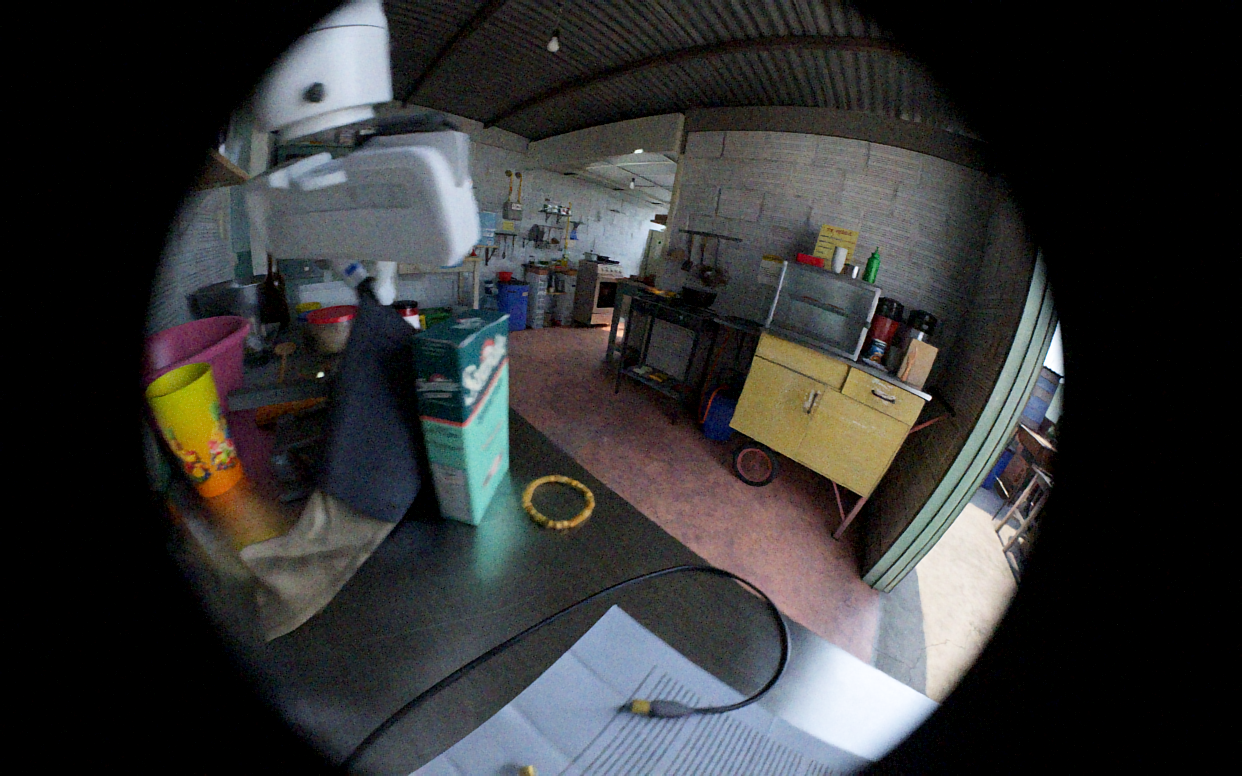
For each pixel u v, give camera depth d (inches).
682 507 57.31
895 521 41.62
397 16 33.51
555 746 4.60
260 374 15.66
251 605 4.88
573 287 157.30
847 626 34.04
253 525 7.08
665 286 94.66
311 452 9.30
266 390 8.43
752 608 8.47
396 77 60.09
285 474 8.76
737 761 4.25
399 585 7.48
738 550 48.66
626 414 87.43
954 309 42.42
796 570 44.79
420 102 80.03
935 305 45.44
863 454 45.98
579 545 10.28
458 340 7.39
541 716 5.22
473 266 112.90
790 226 64.58
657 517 54.28
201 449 6.46
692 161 76.95
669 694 6.00
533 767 3.93
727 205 74.20
